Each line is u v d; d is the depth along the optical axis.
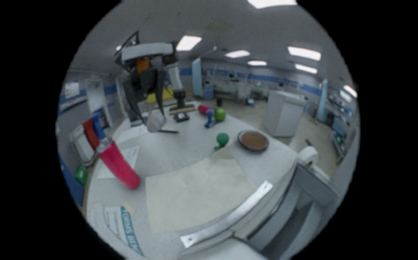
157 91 0.187
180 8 0.471
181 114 0.525
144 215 0.088
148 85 0.174
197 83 3.838
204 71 4.331
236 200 0.134
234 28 1.247
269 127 1.658
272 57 2.660
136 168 0.195
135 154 0.244
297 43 0.711
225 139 0.205
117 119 2.813
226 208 0.121
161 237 0.057
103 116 2.189
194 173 0.200
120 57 0.087
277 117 1.336
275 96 1.355
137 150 0.263
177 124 0.445
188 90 4.256
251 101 3.327
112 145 0.098
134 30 0.586
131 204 0.098
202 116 0.525
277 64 3.410
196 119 0.490
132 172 0.140
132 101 0.142
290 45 1.022
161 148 0.283
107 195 0.079
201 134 0.356
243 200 0.130
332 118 1.300
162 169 0.207
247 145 0.260
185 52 3.159
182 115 0.509
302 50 0.832
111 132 1.890
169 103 3.728
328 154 0.593
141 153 0.254
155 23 0.705
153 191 0.145
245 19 0.770
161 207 0.116
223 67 4.854
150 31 0.923
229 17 0.812
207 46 2.668
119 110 2.850
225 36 1.772
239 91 3.276
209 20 0.980
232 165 0.207
